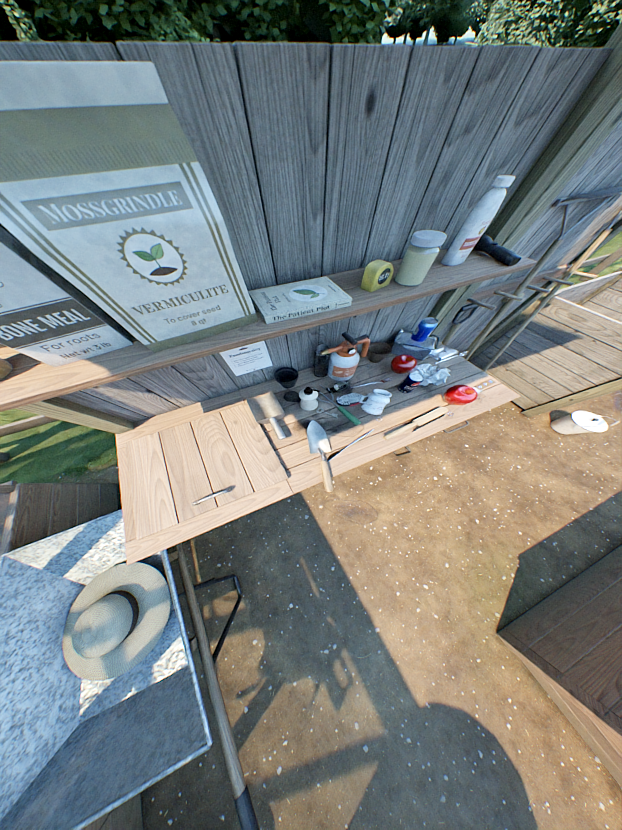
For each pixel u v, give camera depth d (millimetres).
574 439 1616
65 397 595
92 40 11005
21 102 182
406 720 910
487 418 1737
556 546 1242
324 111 309
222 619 1101
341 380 920
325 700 945
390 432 781
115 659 716
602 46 18770
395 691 955
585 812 785
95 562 870
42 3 9482
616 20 17350
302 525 1334
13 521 907
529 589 1138
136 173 221
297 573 1200
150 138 216
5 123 184
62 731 655
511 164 484
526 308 1380
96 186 214
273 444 765
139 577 840
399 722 907
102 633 690
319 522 1341
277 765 856
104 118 202
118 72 189
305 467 714
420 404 848
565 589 1113
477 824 777
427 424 793
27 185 199
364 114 326
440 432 1676
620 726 639
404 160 399
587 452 1556
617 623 883
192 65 241
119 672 704
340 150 353
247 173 335
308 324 454
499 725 897
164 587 829
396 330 973
